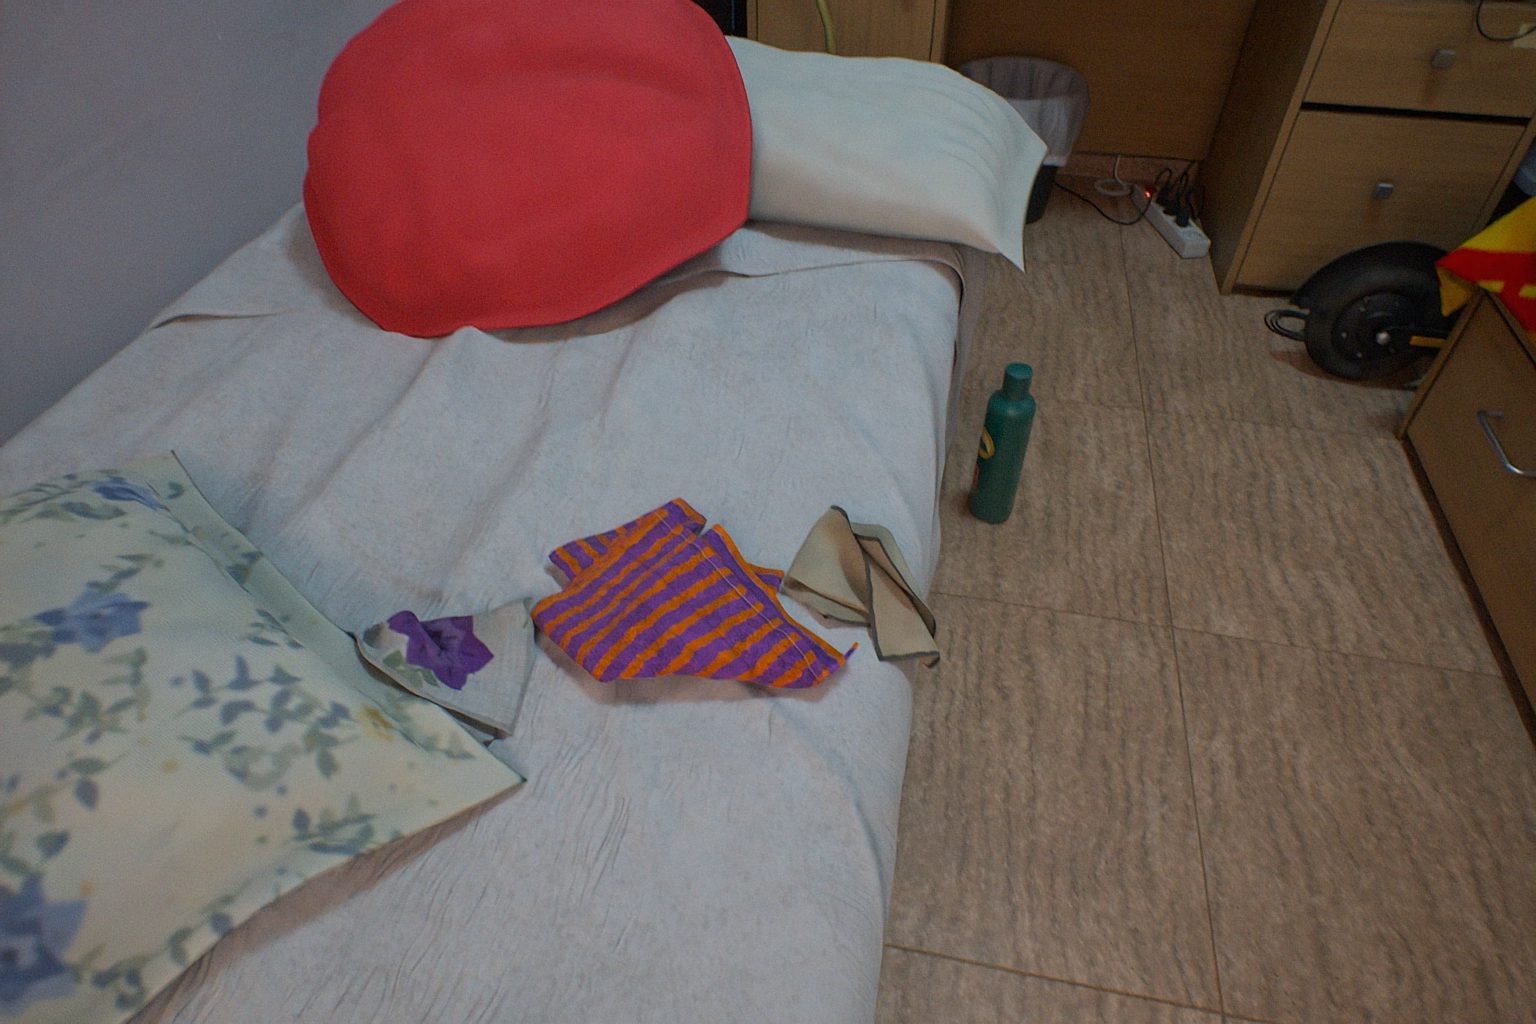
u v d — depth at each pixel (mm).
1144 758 1138
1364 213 1760
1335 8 1552
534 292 973
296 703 557
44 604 570
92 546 616
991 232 1083
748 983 528
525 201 937
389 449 839
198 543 672
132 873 482
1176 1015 928
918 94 1181
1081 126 2065
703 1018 514
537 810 605
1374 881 1027
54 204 998
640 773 625
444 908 558
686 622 669
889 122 1123
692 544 712
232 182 1237
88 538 620
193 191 1177
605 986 526
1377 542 1407
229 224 1242
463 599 707
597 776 623
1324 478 1512
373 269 981
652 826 597
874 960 580
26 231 972
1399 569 1367
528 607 705
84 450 862
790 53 1273
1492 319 1352
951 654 1253
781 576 737
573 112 946
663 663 651
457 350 941
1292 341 1802
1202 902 1010
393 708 613
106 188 1056
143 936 491
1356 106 2026
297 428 891
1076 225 2149
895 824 655
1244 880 1028
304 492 822
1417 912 1003
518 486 792
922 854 1049
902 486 846
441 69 973
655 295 1064
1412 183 1709
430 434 870
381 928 549
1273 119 1740
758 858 581
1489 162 1661
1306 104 2043
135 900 483
